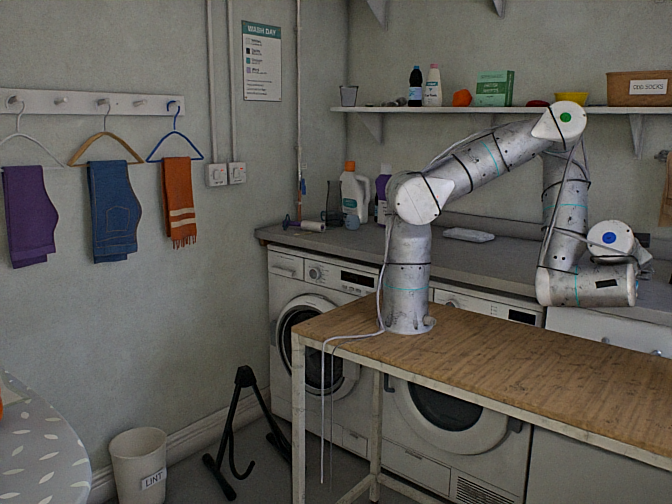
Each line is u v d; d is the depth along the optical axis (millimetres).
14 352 1709
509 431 1821
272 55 2317
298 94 2438
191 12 1991
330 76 2620
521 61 2166
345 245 2115
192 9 1992
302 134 2537
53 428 905
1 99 1553
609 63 1971
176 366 2198
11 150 1609
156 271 2055
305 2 2416
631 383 1215
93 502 1991
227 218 2276
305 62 2476
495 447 1861
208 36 2047
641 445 1000
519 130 1333
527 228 2254
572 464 1678
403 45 2485
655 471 1528
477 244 2161
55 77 1670
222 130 2183
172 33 1946
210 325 2300
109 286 1919
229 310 2368
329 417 2349
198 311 2239
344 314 1614
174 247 2019
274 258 2384
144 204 1971
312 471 2215
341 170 2799
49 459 824
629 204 2011
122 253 1866
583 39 2011
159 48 1917
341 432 2325
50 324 1781
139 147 1920
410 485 2139
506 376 1240
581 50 2022
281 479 2164
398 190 1337
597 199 2078
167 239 2069
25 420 928
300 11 2360
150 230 2007
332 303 2232
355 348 1386
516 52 2172
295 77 2444
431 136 2476
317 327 1512
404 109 2260
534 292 1642
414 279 1454
